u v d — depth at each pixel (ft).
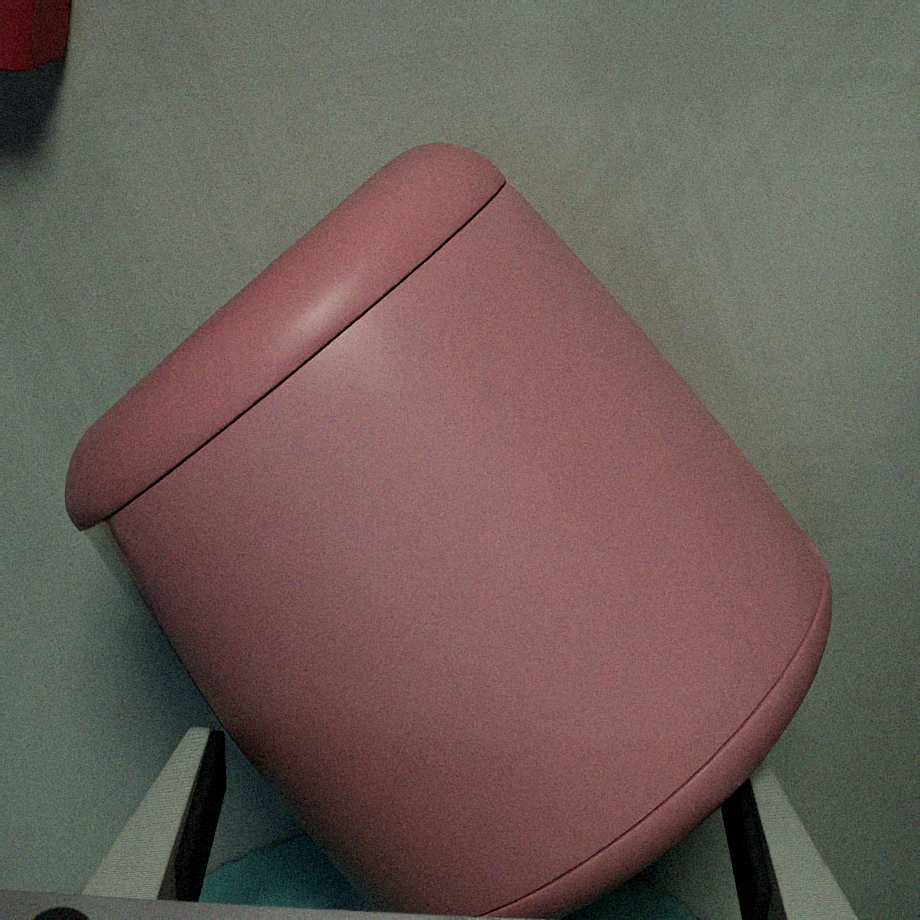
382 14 0.802
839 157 0.823
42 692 0.998
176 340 0.888
